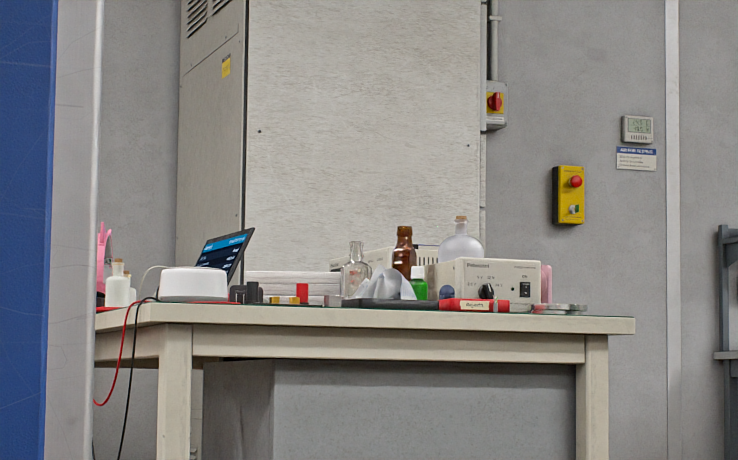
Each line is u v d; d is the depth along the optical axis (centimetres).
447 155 435.6
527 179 527.4
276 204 418.0
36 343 37.3
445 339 245.9
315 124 423.5
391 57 432.6
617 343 533.3
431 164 433.7
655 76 547.1
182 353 230.7
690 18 553.8
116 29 485.3
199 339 232.3
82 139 43.1
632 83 543.9
